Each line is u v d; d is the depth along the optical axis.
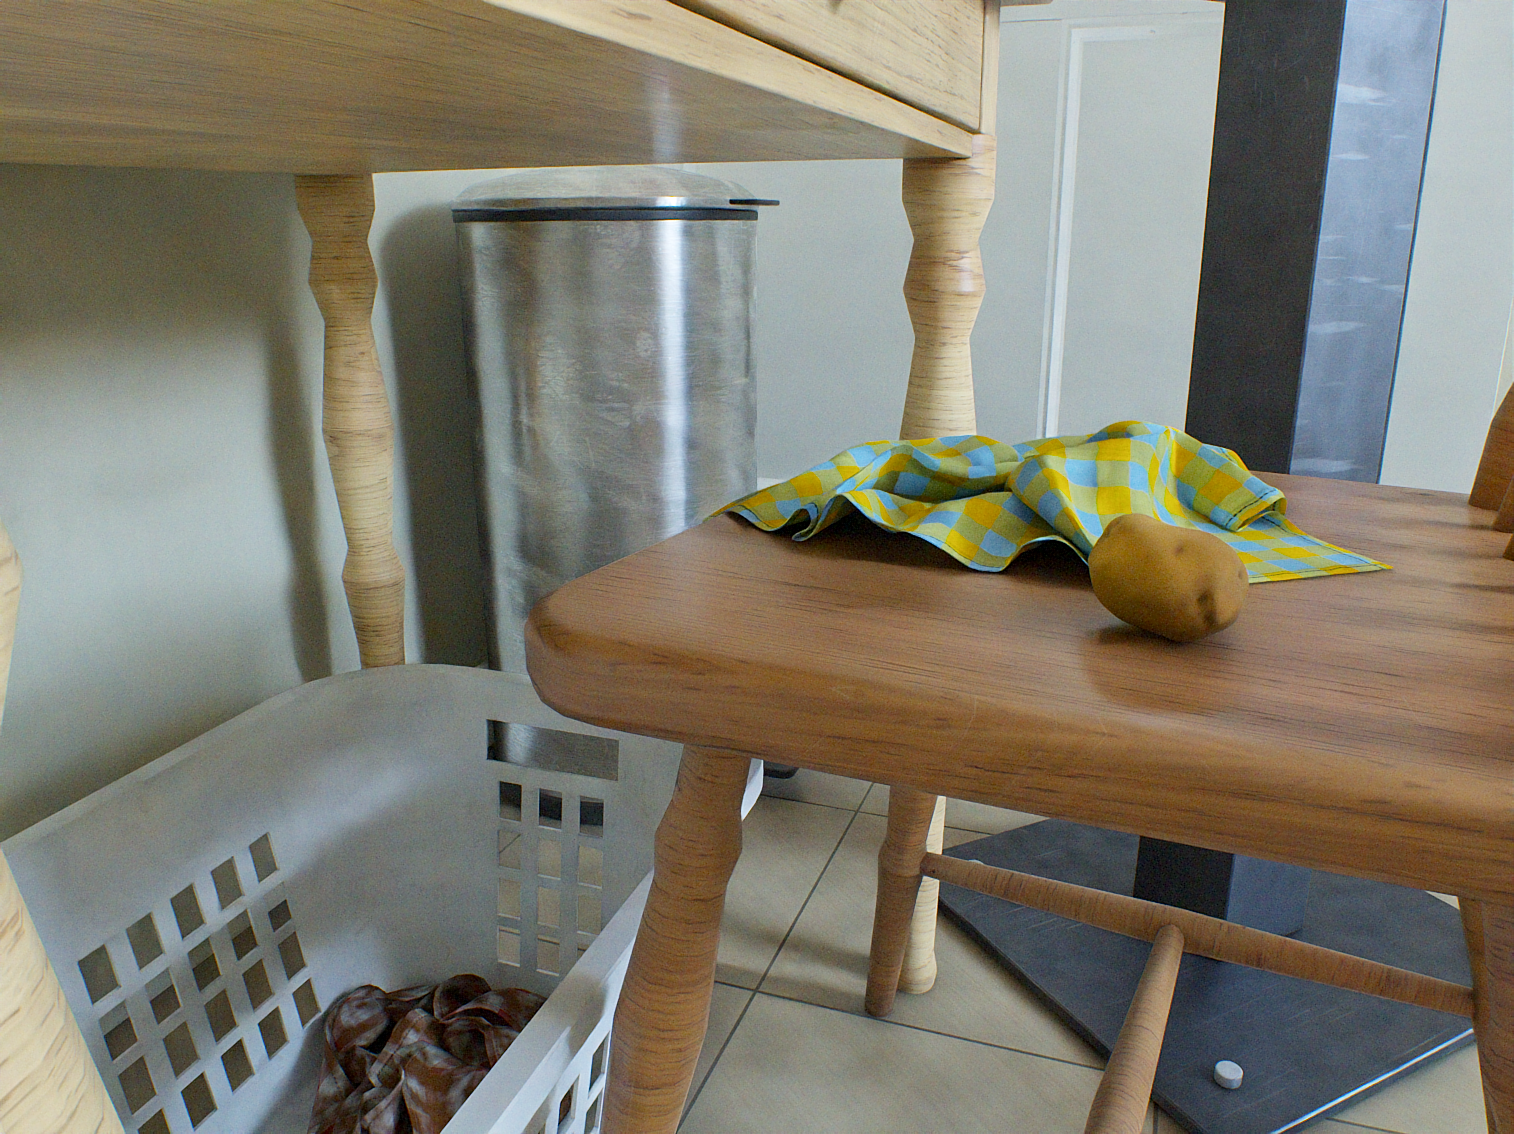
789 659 0.355
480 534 1.132
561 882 0.832
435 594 1.205
